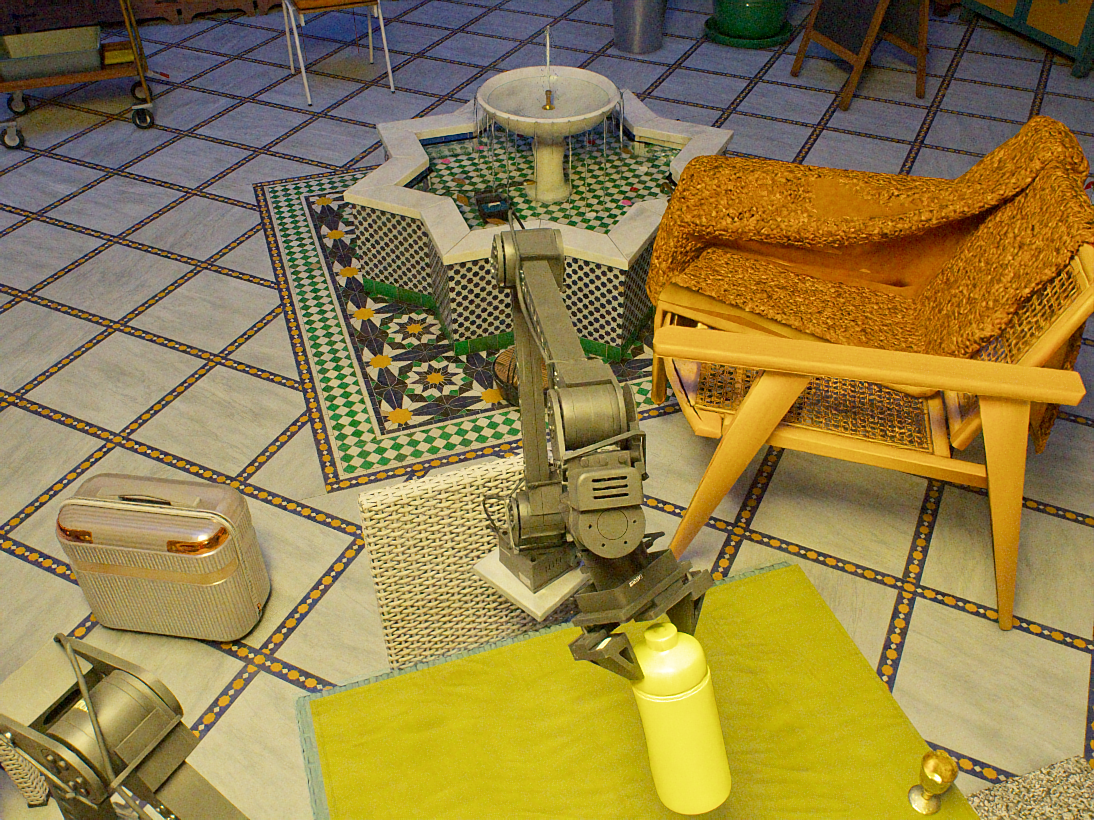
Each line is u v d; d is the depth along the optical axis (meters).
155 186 4.246
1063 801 1.999
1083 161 2.176
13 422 3.029
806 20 5.849
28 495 2.780
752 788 1.270
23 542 2.640
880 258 2.593
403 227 3.321
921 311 2.549
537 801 1.259
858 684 1.390
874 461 2.184
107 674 0.782
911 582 2.511
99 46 4.471
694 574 0.919
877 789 1.268
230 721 2.213
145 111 4.654
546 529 1.401
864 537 2.632
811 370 1.997
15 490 2.796
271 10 6.064
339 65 5.338
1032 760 2.125
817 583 2.510
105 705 0.724
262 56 5.452
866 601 2.464
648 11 5.278
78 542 2.181
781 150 4.476
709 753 0.897
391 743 1.324
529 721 1.348
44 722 0.770
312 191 4.199
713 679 1.399
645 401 3.084
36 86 4.429
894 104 4.872
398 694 1.383
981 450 2.896
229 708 2.239
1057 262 1.982
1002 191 2.261
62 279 3.666
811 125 4.686
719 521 2.681
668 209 2.725
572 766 1.296
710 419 2.216
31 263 3.757
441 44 5.578
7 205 4.122
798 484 2.790
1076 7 5.001
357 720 1.352
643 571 0.872
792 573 1.549
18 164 4.423
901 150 4.467
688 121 4.732
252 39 5.665
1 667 2.330
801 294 2.599
